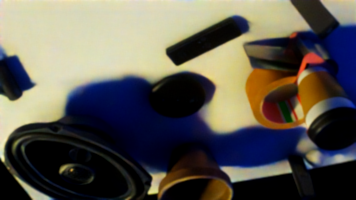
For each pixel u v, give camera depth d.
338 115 0.382
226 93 0.571
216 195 0.620
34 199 0.741
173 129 0.617
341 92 0.409
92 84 0.549
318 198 2.080
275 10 0.479
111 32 0.493
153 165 0.676
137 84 0.553
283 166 0.699
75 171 0.551
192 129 0.619
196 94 0.551
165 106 0.564
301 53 0.481
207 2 0.469
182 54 0.508
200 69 0.540
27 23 0.475
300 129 0.633
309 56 0.457
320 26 0.395
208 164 0.584
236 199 2.017
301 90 0.449
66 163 0.542
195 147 0.622
